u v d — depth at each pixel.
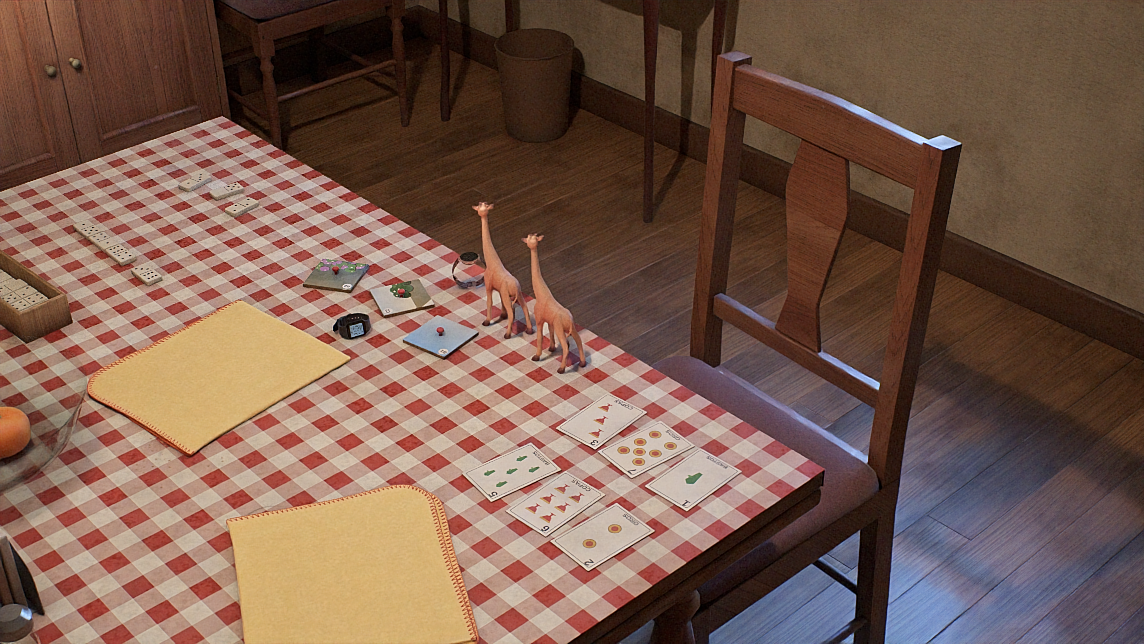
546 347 1.868
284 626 1.451
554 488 1.630
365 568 1.519
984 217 3.341
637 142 4.075
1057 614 2.516
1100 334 3.206
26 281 1.976
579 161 3.983
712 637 2.483
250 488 1.641
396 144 4.088
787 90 2.064
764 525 1.615
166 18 3.601
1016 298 3.341
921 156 1.905
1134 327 3.134
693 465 1.660
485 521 1.587
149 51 3.605
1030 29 3.066
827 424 2.977
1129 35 2.903
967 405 3.024
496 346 1.872
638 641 2.478
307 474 1.660
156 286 2.008
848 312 3.328
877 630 2.336
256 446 1.705
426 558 1.530
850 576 2.603
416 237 2.111
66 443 1.715
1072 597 2.550
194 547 1.559
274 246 2.095
